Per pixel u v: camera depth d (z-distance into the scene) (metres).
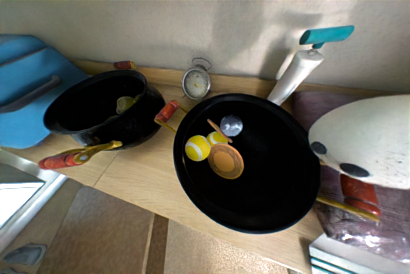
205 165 0.267
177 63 0.371
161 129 0.340
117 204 0.606
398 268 0.167
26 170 0.870
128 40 0.343
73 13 0.313
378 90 0.277
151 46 0.341
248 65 0.313
